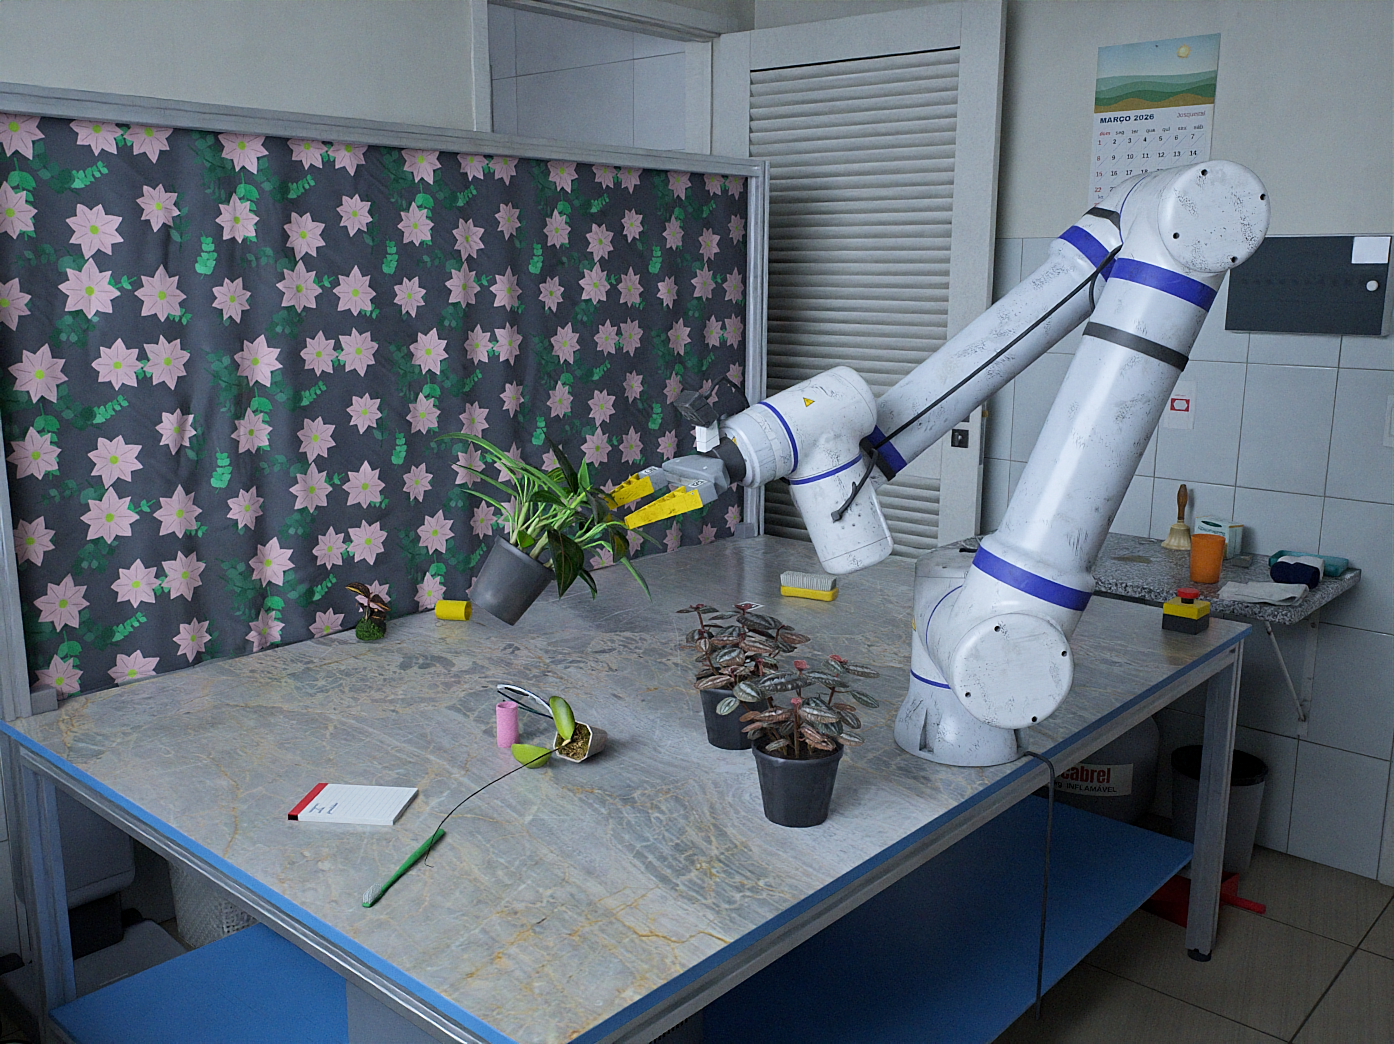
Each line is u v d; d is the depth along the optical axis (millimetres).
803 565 3008
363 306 2398
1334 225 2858
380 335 2436
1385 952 2690
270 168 2218
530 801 1682
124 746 1868
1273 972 2611
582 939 1339
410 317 2486
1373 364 2844
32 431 1980
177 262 2129
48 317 1981
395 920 1377
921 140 3357
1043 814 2804
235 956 2219
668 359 3050
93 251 2020
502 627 2485
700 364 3135
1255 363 3015
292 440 2319
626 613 2588
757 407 1576
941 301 3407
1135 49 3092
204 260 2156
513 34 4571
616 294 2895
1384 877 2981
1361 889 2960
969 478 3408
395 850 1540
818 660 2286
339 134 2254
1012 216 3377
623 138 4282
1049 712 1616
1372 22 2751
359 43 2856
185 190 2120
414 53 2967
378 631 2400
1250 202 1503
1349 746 2998
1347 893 2941
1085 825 2750
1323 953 2684
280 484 2321
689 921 1377
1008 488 3502
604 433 2927
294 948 2245
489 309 2628
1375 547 2896
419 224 2472
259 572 2319
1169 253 1527
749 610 2615
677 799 1690
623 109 4262
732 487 3301
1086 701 2078
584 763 1810
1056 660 1601
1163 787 3325
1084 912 2381
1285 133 2898
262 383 2275
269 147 2212
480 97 3111
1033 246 3347
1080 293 1691
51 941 2048
